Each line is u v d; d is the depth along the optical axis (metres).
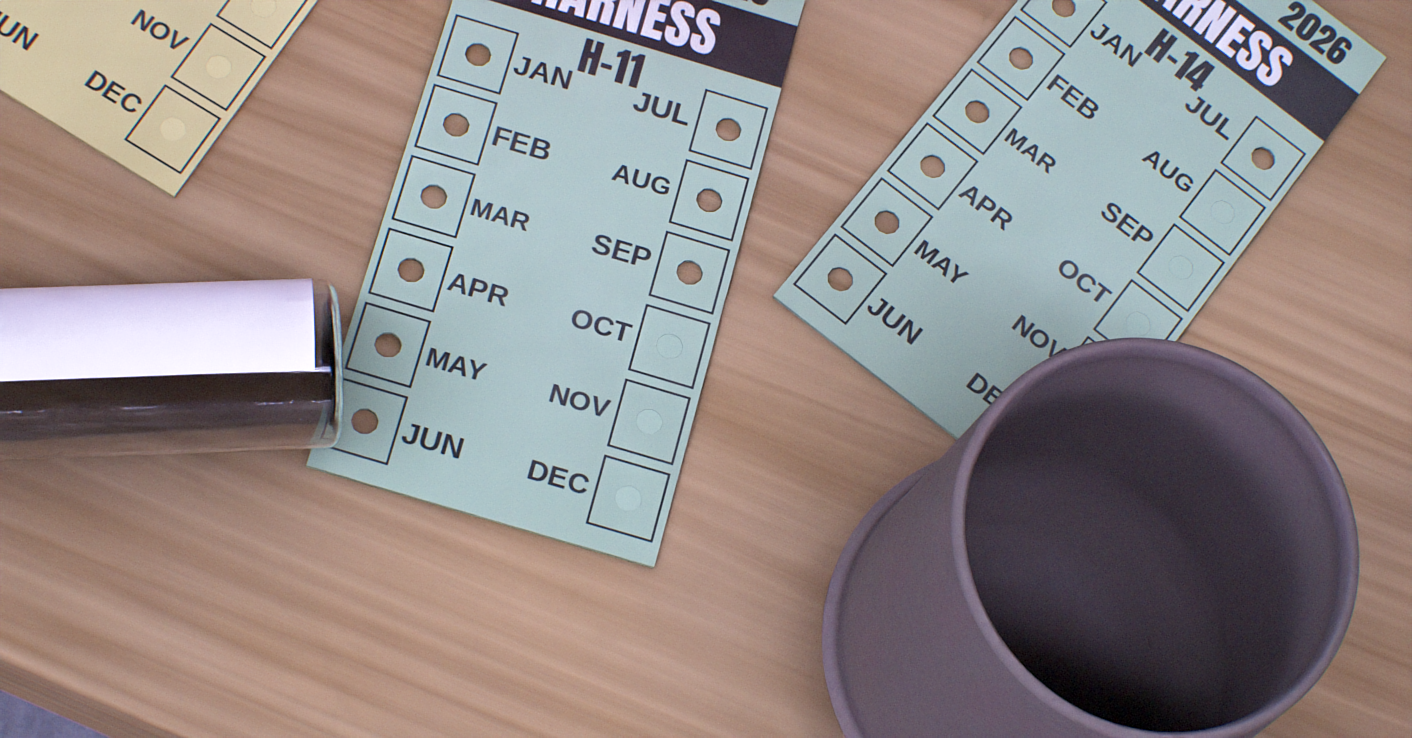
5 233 0.657
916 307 0.687
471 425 0.660
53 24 0.674
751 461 0.669
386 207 0.674
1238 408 0.587
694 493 0.664
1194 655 0.648
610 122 0.689
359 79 0.683
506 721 0.641
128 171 0.667
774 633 0.657
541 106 0.687
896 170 0.697
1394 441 0.697
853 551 0.640
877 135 0.700
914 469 0.675
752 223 0.688
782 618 0.658
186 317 0.621
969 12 0.715
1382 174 0.720
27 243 0.657
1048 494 0.655
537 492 0.657
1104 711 0.656
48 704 0.651
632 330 0.673
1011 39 0.713
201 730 0.630
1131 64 0.716
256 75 0.678
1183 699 0.647
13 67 0.669
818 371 0.679
